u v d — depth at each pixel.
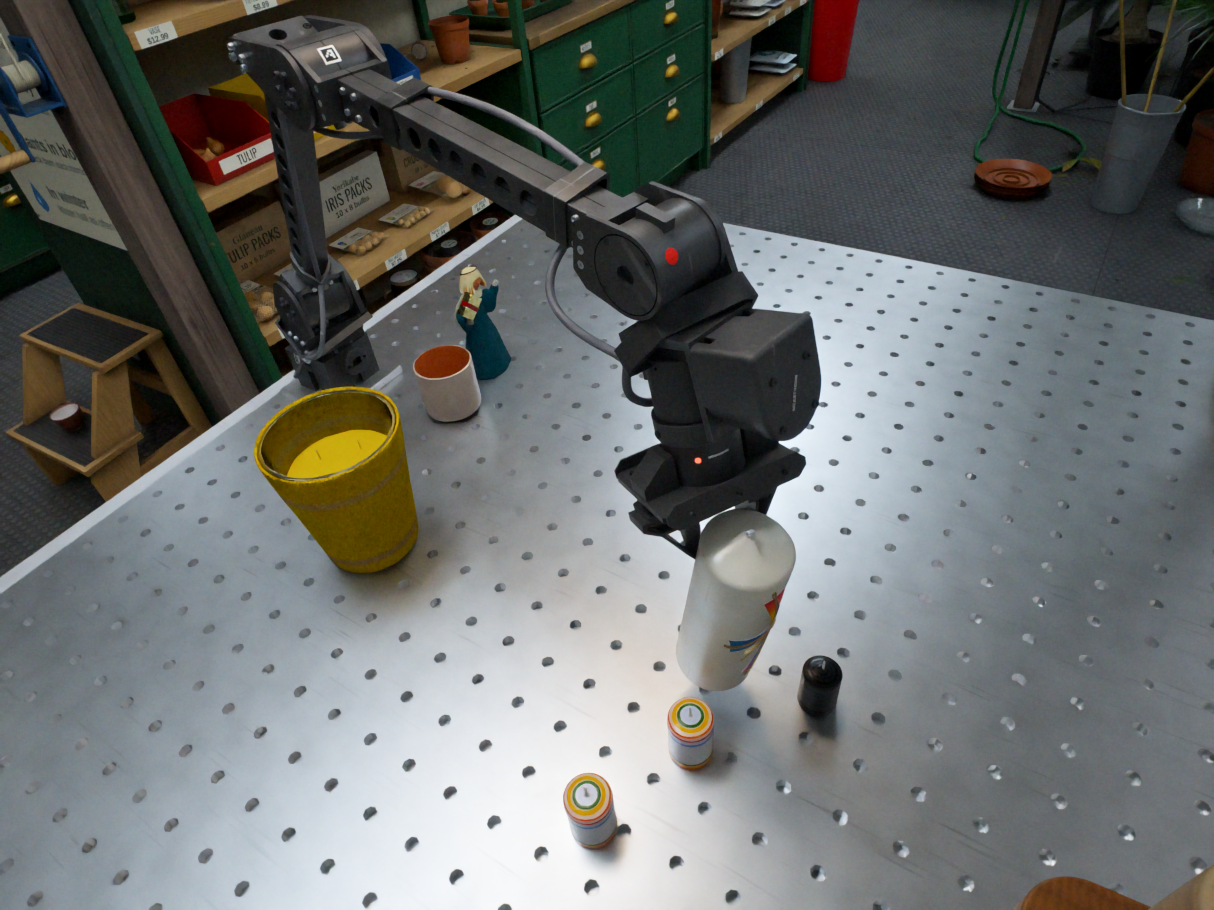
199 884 0.624
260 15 2.028
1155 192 3.089
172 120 1.833
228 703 0.749
